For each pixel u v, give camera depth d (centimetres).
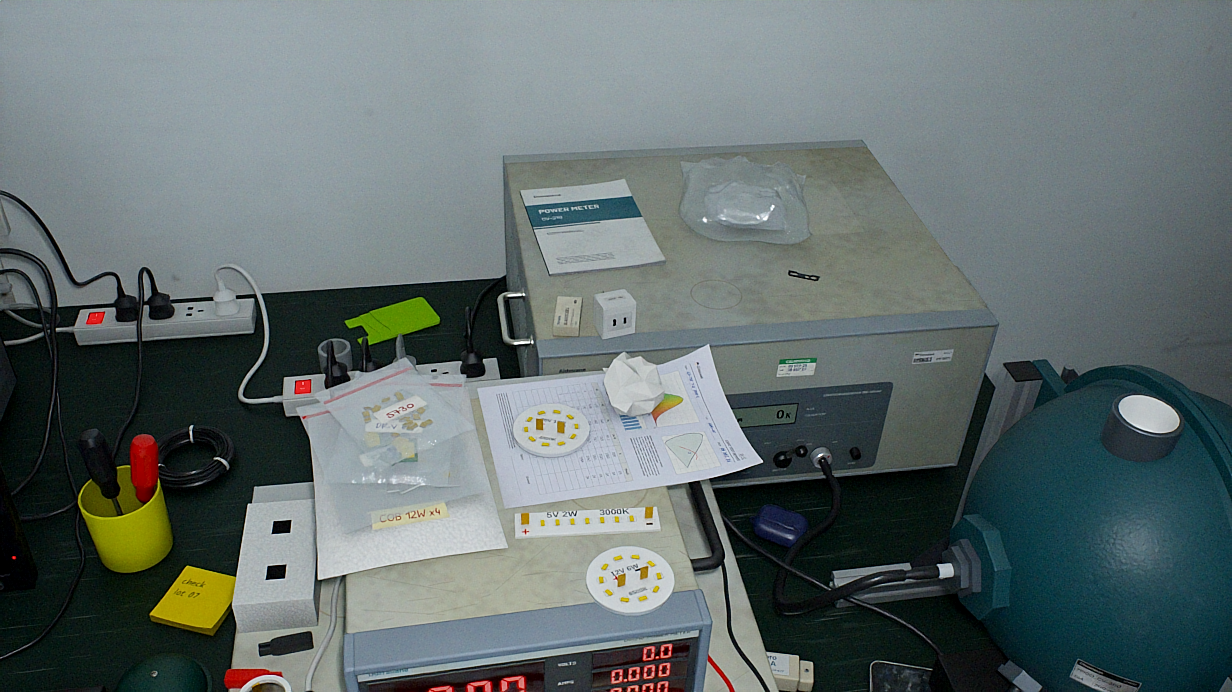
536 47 160.2
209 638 121.6
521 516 83.8
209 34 151.0
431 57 158.3
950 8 167.8
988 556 95.6
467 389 95.6
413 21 154.8
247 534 96.9
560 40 160.2
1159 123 187.2
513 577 80.6
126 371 157.5
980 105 179.0
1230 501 87.5
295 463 143.9
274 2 150.0
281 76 156.2
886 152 181.2
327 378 150.3
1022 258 199.7
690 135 173.1
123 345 162.1
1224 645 87.4
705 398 97.3
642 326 129.3
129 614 123.8
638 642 78.6
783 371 131.5
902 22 167.8
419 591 79.2
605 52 162.4
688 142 173.8
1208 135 190.5
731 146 166.6
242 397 152.6
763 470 141.0
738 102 171.1
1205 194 198.2
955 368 135.9
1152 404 92.9
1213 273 210.1
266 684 81.4
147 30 149.3
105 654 119.5
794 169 161.4
